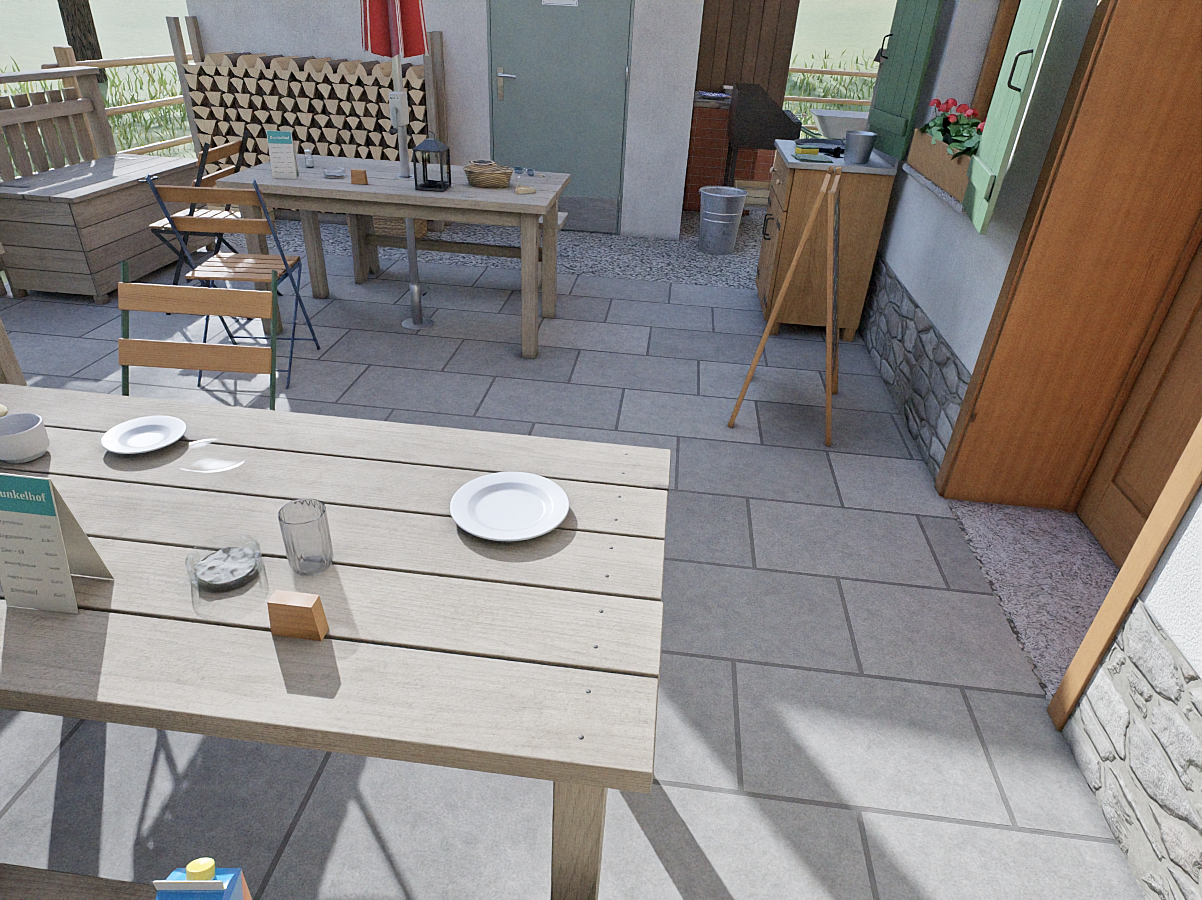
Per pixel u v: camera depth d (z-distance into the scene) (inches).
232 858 58.37
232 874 31.98
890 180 140.99
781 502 104.87
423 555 45.53
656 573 45.15
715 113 238.62
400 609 41.43
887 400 134.85
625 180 215.32
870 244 147.38
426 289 173.88
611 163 213.36
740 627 83.10
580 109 206.99
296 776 64.71
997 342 95.51
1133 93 79.75
